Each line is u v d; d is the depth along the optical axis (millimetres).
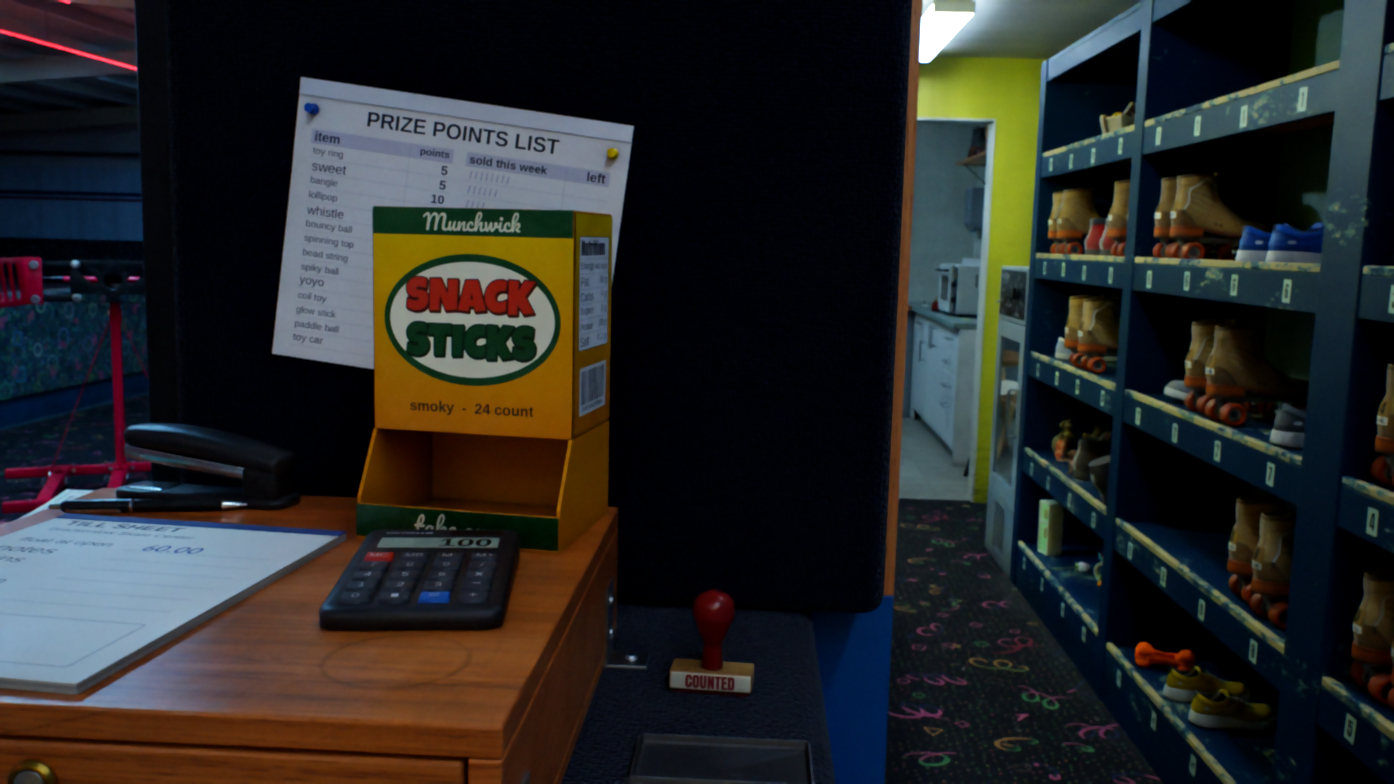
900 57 925
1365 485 2015
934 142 9402
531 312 783
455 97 945
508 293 785
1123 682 3264
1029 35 5203
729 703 795
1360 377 2072
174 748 509
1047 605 4115
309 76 949
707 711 781
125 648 563
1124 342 3340
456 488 913
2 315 7463
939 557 5021
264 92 952
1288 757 2257
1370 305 2016
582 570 737
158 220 1036
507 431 797
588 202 949
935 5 4415
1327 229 2169
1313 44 3055
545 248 776
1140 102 3266
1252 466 2470
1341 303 2109
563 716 667
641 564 987
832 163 936
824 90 929
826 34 923
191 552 733
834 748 1104
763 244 947
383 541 724
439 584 646
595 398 840
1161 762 2949
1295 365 3099
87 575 679
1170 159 3246
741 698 805
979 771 2976
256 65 950
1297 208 3116
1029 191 5907
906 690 3506
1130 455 3358
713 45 929
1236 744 2765
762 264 949
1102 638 3456
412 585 643
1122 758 3074
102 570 690
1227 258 3115
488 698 529
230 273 973
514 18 934
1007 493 4803
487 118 944
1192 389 2930
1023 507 4584
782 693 815
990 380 6040
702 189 944
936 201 9461
